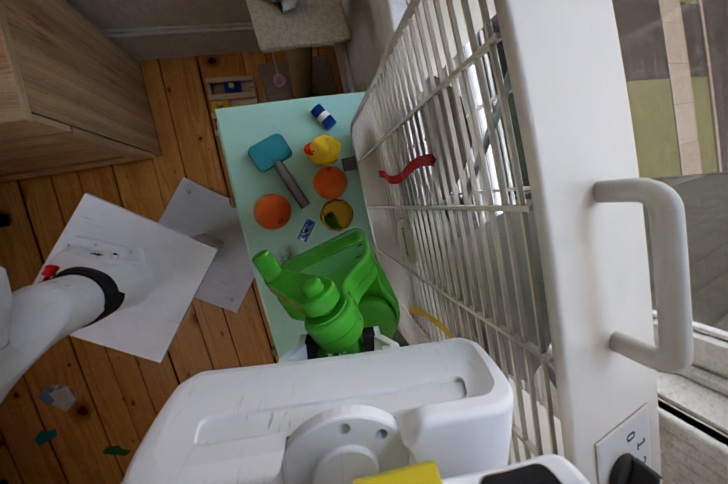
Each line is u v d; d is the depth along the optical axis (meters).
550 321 0.161
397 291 0.546
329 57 1.310
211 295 1.154
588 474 0.165
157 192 1.091
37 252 0.961
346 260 0.254
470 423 0.112
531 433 0.290
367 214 0.655
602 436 0.168
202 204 1.138
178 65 1.104
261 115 0.574
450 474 0.113
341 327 0.181
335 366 0.158
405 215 0.379
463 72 0.185
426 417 0.110
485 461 0.117
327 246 0.295
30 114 0.540
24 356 0.338
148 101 1.064
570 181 0.151
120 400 1.054
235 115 0.558
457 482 0.078
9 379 0.317
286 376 0.149
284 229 0.595
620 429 0.172
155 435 0.109
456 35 0.182
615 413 0.172
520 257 0.233
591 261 0.158
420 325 0.441
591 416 0.163
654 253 0.133
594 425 0.165
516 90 0.145
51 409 0.977
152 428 0.113
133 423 1.069
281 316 0.595
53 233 0.976
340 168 0.632
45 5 0.637
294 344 0.605
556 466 0.084
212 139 1.155
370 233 0.658
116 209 0.591
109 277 0.504
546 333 0.203
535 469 0.083
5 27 0.518
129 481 0.091
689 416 0.228
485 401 0.119
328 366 0.158
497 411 0.116
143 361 1.081
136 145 0.921
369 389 0.140
